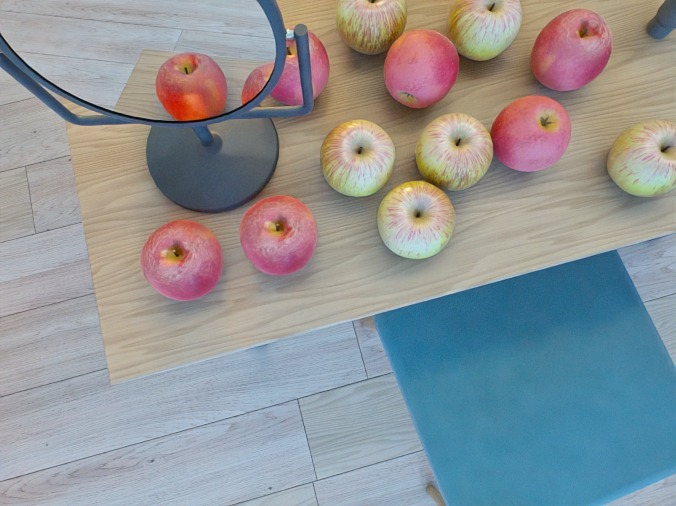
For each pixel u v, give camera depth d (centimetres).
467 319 78.0
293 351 123.0
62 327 123.8
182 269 43.8
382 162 46.7
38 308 124.7
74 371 121.8
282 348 123.1
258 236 44.5
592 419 75.1
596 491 73.1
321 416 119.9
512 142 47.7
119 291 50.7
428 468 117.7
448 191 52.9
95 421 119.5
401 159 53.6
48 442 118.5
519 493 73.0
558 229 52.2
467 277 51.1
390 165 47.6
